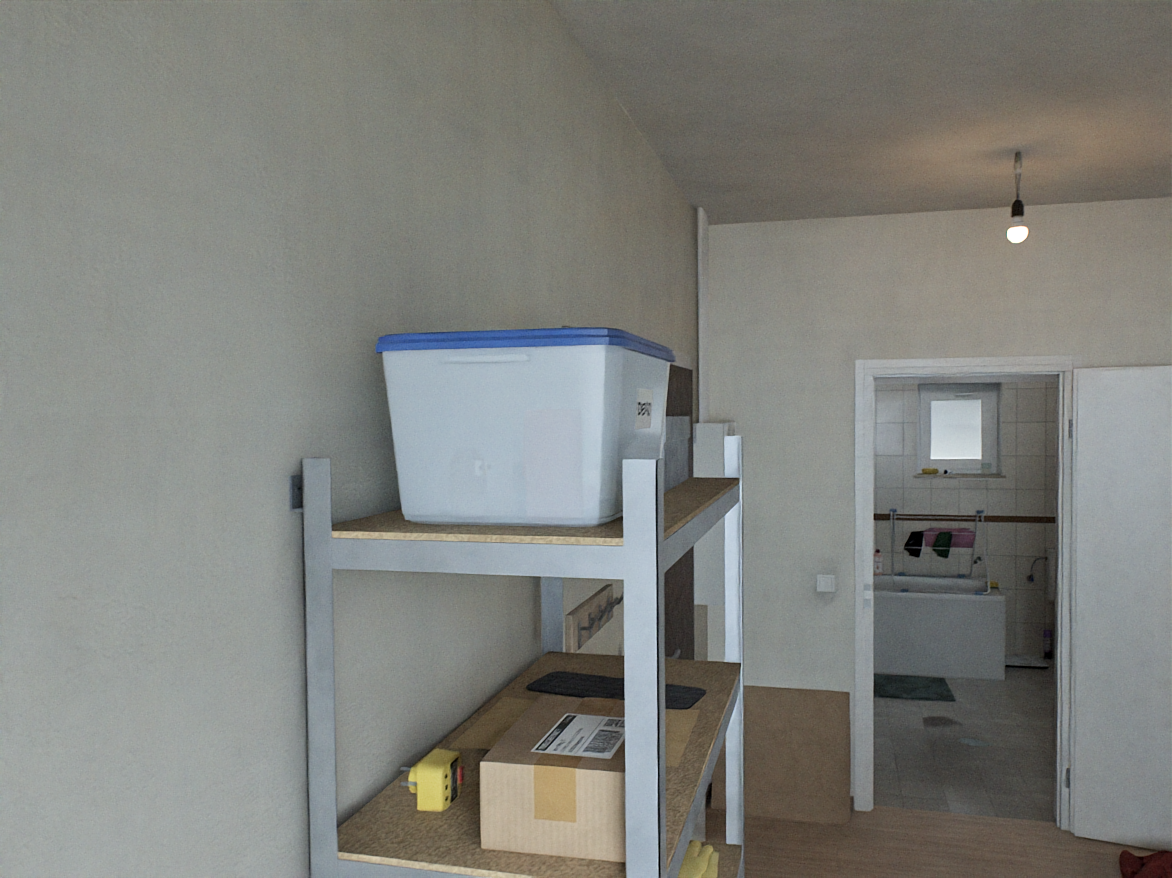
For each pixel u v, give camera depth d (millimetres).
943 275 4158
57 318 735
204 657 906
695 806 1199
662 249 3320
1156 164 3390
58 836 735
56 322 734
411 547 1006
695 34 2183
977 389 7188
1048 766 4824
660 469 950
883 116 2806
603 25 2127
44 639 723
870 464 4251
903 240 4196
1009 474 6976
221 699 931
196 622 895
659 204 3264
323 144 1118
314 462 1030
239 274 960
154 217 840
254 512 984
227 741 940
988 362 4109
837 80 2496
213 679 919
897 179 3573
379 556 1016
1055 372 4066
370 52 1232
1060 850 3905
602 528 1029
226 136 940
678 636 3464
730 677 1713
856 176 3521
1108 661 3941
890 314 4220
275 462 1021
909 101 2672
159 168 846
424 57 1394
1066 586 4059
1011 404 6957
